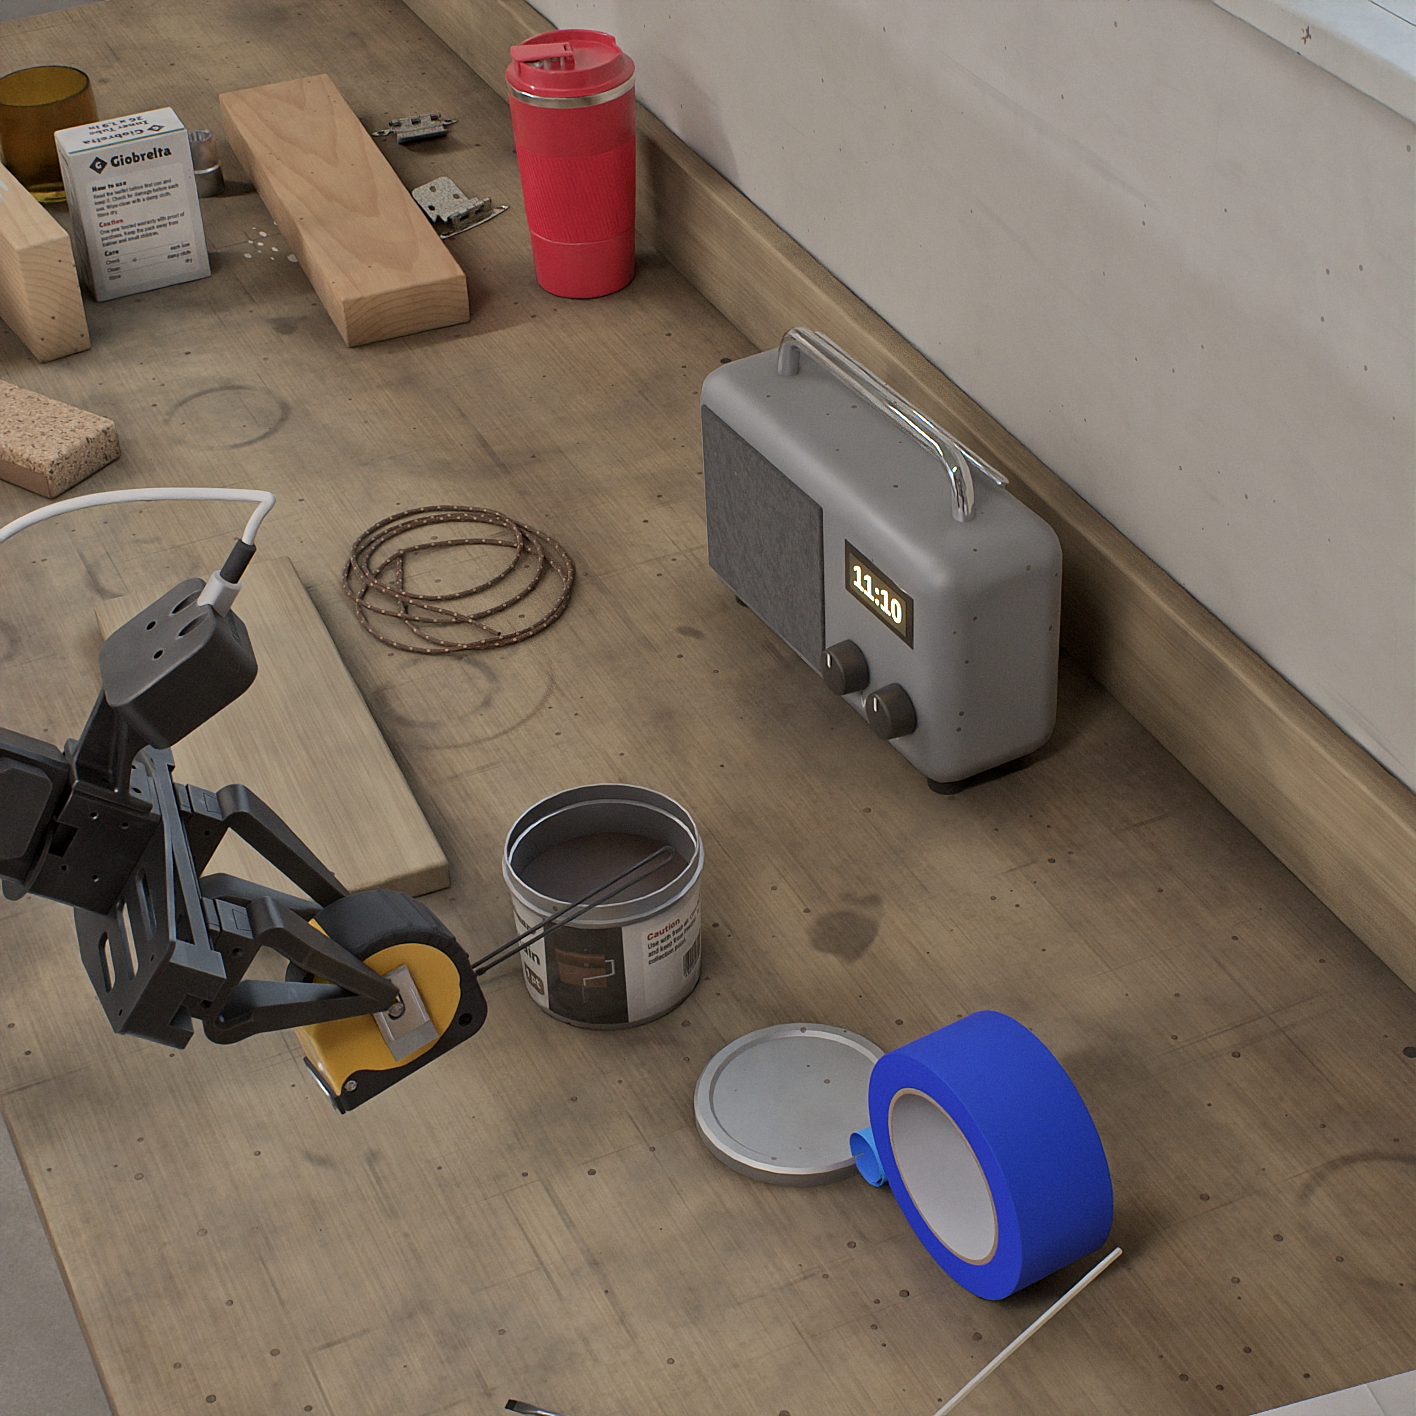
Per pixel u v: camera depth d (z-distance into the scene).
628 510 1.720
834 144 1.724
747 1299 1.200
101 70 2.313
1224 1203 1.232
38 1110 1.313
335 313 1.916
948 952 1.375
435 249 1.935
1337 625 1.348
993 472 1.431
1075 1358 1.165
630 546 1.687
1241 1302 1.186
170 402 1.855
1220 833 1.440
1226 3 1.219
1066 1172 1.134
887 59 1.622
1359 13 1.166
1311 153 1.253
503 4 2.159
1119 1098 1.288
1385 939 1.344
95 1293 1.219
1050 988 1.351
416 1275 1.219
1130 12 1.361
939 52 1.559
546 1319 1.195
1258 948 1.367
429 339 1.909
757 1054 1.311
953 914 1.398
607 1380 1.167
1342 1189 1.236
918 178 1.629
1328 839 1.367
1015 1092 1.138
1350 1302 1.183
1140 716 1.514
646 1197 1.251
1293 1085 1.290
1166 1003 1.338
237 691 0.943
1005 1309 1.188
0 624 1.649
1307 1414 1.135
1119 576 1.490
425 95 2.241
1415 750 1.316
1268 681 1.396
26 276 1.865
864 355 1.715
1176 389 1.425
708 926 1.399
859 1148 1.253
